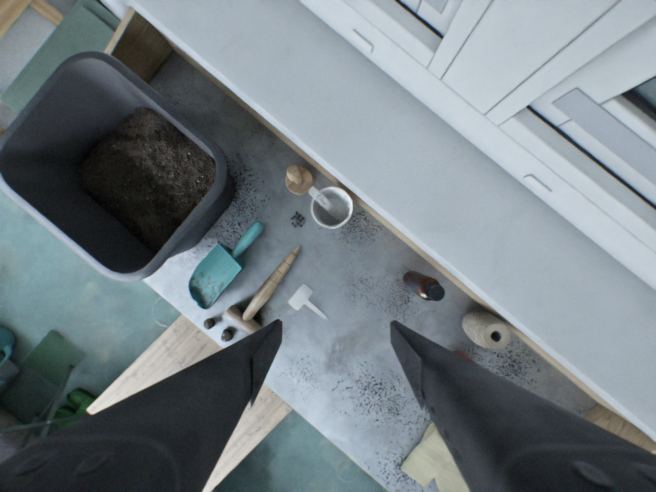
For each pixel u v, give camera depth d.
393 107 0.329
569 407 0.508
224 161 0.385
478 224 0.336
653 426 0.344
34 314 1.415
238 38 0.346
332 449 1.375
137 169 0.490
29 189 0.411
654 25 0.158
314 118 0.348
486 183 0.326
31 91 0.631
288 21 0.332
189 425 0.059
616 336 0.332
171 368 0.590
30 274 1.415
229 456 0.587
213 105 0.524
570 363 0.348
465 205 0.335
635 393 0.340
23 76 0.642
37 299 1.414
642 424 0.349
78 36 0.628
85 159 0.483
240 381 0.085
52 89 0.391
